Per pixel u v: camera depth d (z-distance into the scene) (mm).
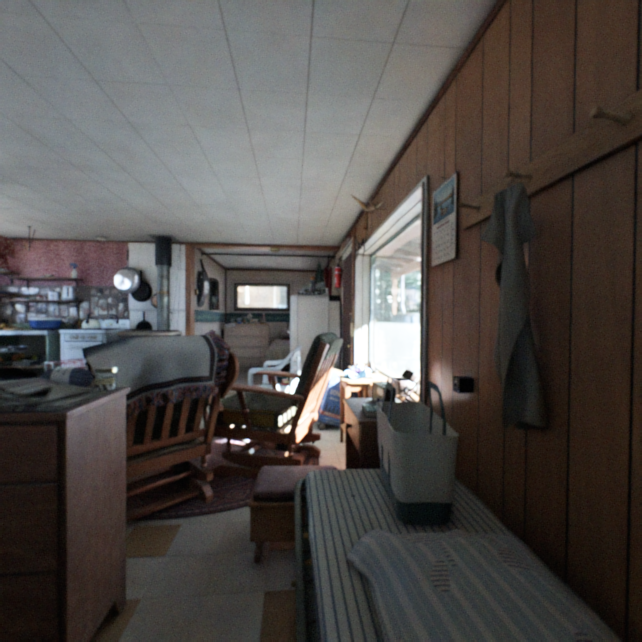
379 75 1475
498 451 1125
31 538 878
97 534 1040
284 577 1354
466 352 1334
